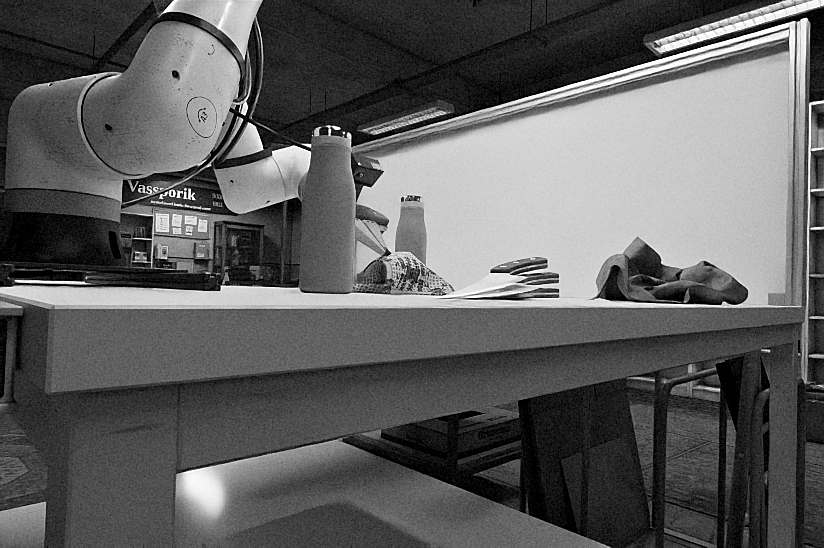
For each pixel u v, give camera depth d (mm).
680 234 1267
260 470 1765
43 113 654
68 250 672
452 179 1811
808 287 3952
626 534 1822
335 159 687
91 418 203
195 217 9112
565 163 1499
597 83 1413
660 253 1299
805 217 1082
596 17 3925
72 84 653
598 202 1422
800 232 1071
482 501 1565
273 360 245
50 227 669
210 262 9313
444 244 1826
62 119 641
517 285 687
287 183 1072
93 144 644
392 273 828
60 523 204
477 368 365
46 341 187
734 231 1184
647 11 4539
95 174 687
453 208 1802
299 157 1079
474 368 362
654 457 1956
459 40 5176
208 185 9280
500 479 2411
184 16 654
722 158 1208
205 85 646
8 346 222
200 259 9189
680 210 1269
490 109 1664
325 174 679
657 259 899
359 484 1668
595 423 1894
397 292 865
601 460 1855
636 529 1874
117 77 639
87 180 694
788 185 1089
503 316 369
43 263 613
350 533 1060
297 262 10252
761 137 1153
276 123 7958
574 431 1792
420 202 1186
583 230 1450
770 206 1136
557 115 1523
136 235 8284
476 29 4948
